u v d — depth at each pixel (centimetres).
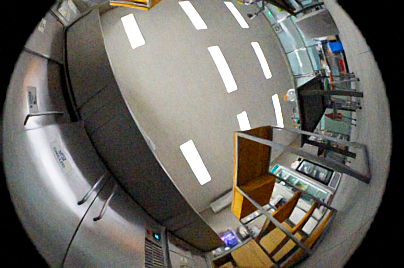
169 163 267.8
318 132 314.6
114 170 57.5
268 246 117.8
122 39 168.5
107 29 142.6
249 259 111.6
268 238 132.9
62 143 24.5
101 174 42.8
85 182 30.4
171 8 174.3
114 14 130.0
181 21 195.3
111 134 53.5
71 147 29.4
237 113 293.0
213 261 138.7
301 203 145.4
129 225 40.4
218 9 205.3
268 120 334.1
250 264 101.0
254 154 103.8
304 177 202.1
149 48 196.6
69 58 30.6
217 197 336.8
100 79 44.6
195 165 285.7
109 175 49.7
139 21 165.0
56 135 21.8
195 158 281.6
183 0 171.6
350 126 146.4
